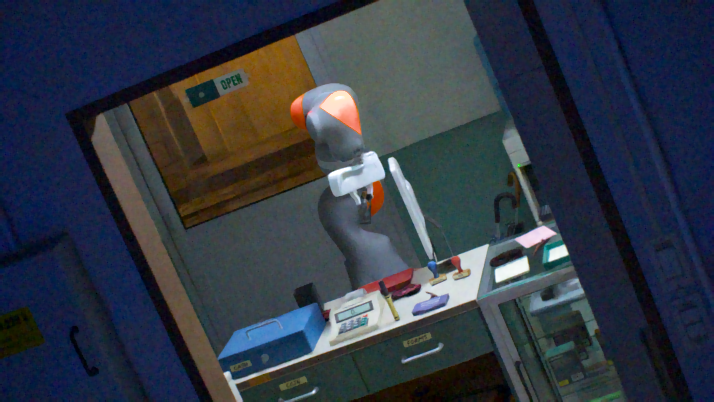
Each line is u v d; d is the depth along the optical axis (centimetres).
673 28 341.8
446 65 711.2
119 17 357.5
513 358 522.2
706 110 345.5
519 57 361.6
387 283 569.9
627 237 354.8
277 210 739.9
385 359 528.1
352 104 534.1
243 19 353.9
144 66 359.8
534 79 362.4
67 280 364.3
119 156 377.8
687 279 355.2
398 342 525.9
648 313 358.7
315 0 350.6
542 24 344.9
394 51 712.6
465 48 708.0
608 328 375.7
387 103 719.4
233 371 539.8
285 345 534.4
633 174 350.4
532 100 363.8
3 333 369.9
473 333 521.6
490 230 728.6
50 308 366.7
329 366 531.4
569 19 343.3
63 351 369.1
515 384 524.1
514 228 697.2
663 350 360.6
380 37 711.8
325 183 733.4
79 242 373.2
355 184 536.8
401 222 733.0
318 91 573.0
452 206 728.0
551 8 344.2
